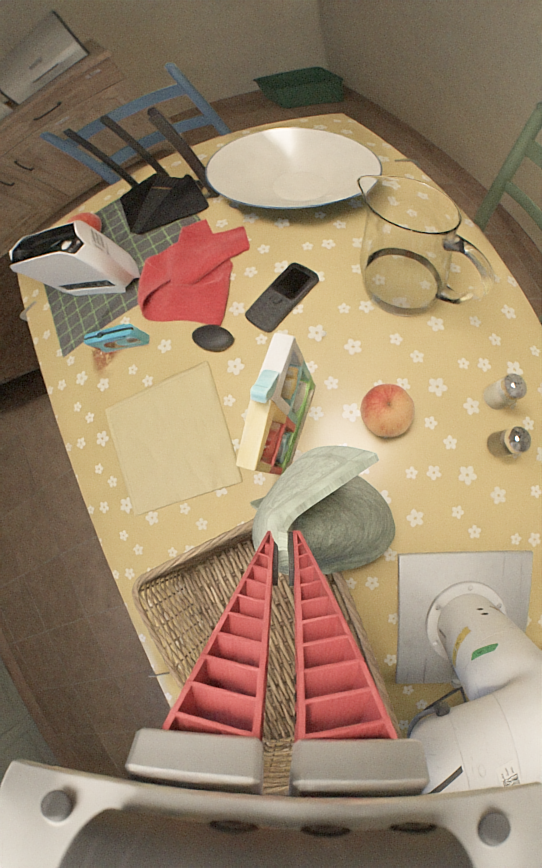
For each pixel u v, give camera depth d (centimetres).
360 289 37.1
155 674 69.5
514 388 29.2
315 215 33.5
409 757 6.4
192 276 41.4
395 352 39.2
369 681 8.5
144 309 46.5
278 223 35.8
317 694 9.6
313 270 37.9
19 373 92.9
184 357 48.5
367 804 5.1
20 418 147.2
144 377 51.5
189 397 50.1
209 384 48.1
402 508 46.3
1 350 90.7
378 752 6.6
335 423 45.5
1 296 83.6
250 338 44.7
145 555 61.8
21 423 147.9
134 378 52.0
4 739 175.1
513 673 26.3
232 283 42.1
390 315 37.4
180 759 7.0
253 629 11.1
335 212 32.3
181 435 52.6
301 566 14.0
